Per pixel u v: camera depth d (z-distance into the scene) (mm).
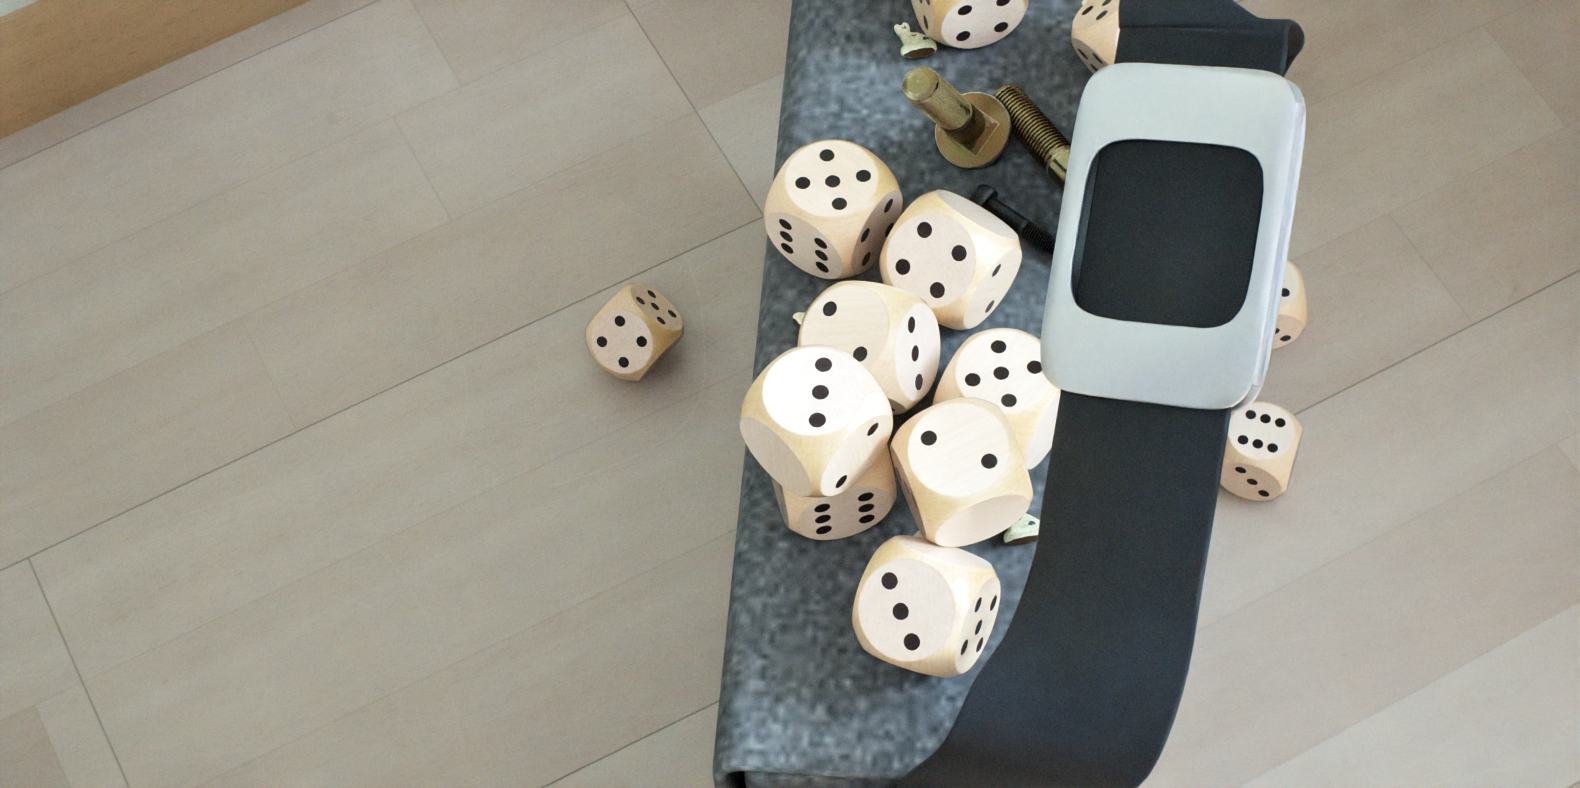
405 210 1272
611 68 1308
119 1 1282
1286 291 1197
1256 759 1124
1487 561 1164
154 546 1190
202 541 1191
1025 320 848
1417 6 1310
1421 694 1135
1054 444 765
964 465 770
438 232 1265
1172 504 742
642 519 1189
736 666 796
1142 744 739
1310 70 1293
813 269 853
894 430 830
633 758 1134
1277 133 737
